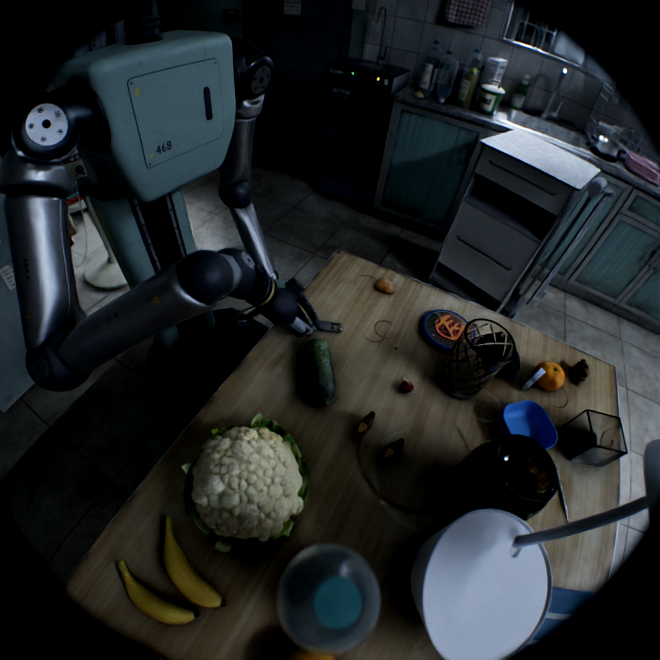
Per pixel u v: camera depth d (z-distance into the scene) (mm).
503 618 342
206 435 566
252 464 440
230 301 1775
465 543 377
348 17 2039
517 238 1420
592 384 709
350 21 2053
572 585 445
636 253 1702
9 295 1056
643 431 1469
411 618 419
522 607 353
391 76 1754
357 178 2301
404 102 1819
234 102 645
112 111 449
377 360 700
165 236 896
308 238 2198
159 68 474
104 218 753
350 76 1852
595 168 1320
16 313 1107
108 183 626
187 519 478
